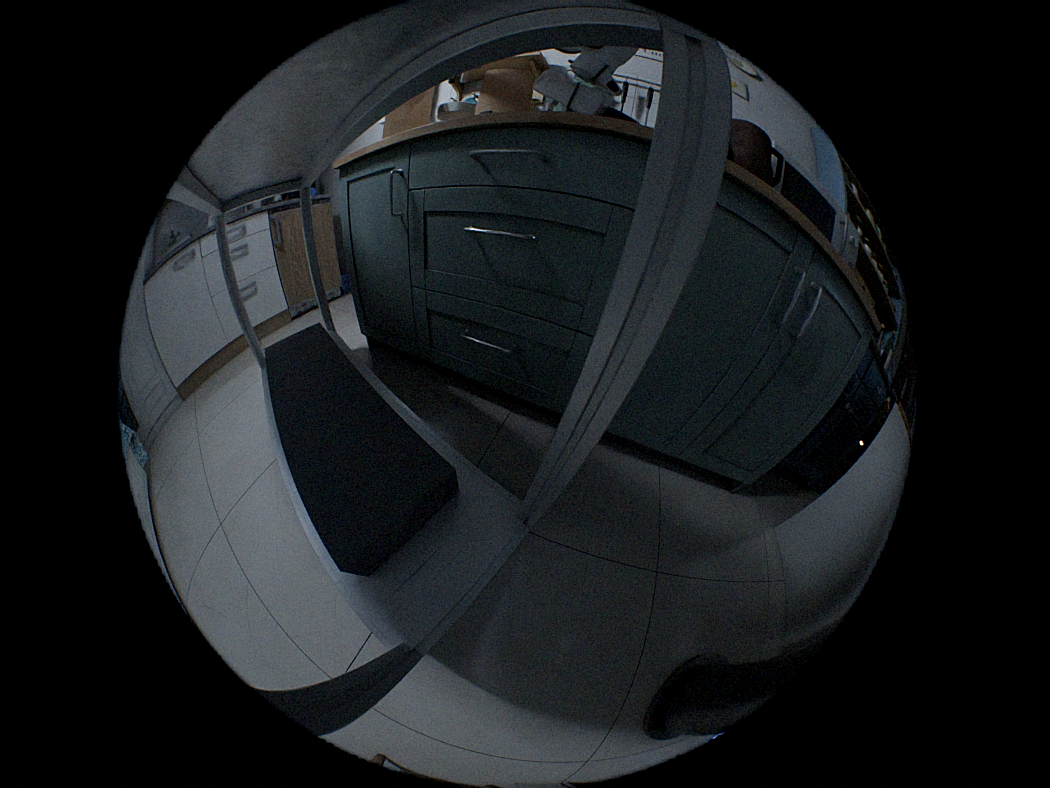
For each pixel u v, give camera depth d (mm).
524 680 222
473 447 667
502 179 360
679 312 393
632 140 230
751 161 142
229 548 194
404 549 308
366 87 79
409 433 384
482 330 627
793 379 311
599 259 399
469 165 355
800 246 166
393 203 469
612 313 125
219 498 269
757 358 344
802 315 233
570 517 537
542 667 248
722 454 527
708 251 297
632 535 504
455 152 340
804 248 161
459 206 426
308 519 287
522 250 452
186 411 355
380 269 631
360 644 212
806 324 216
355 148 781
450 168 369
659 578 404
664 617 319
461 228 465
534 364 627
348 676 54
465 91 489
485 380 735
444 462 354
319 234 1006
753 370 364
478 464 626
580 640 298
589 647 283
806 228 128
